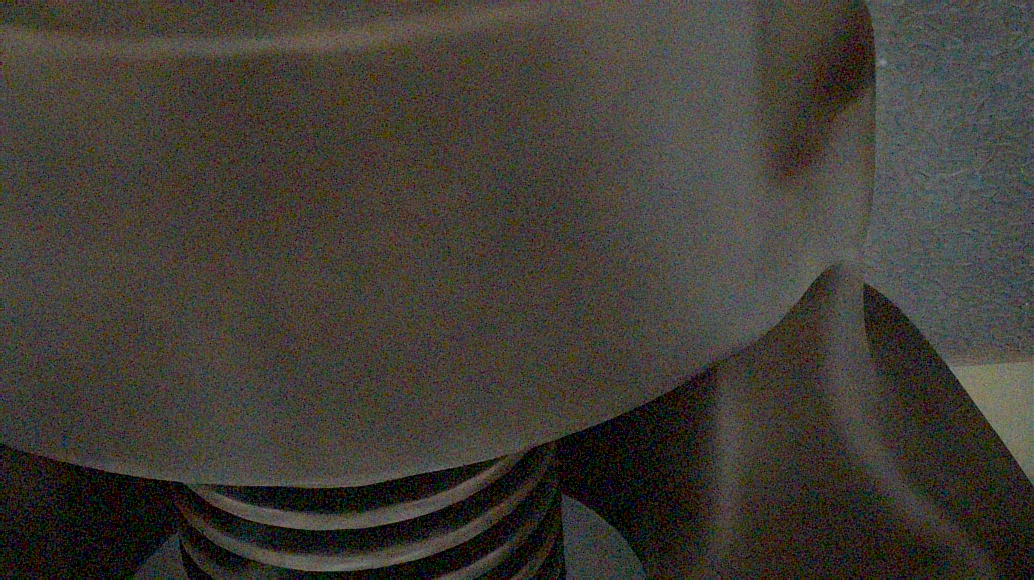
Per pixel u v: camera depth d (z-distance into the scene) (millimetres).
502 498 141
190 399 116
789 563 139
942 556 140
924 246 328
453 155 111
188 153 110
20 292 116
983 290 334
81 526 148
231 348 114
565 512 187
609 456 156
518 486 141
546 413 118
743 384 134
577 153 113
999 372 533
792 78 123
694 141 116
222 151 110
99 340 115
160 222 112
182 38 108
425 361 115
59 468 146
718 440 136
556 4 109
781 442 136
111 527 153
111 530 153
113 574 154
